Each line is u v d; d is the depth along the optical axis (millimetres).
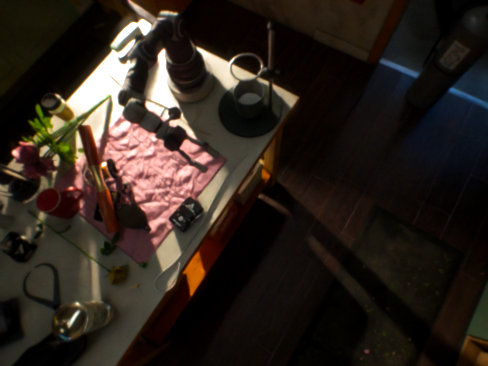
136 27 1105
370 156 1859
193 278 1464
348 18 1876
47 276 887
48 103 954
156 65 1102
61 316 689
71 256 900
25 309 861
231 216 1446
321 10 1938
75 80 2207
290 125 1966
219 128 1001
